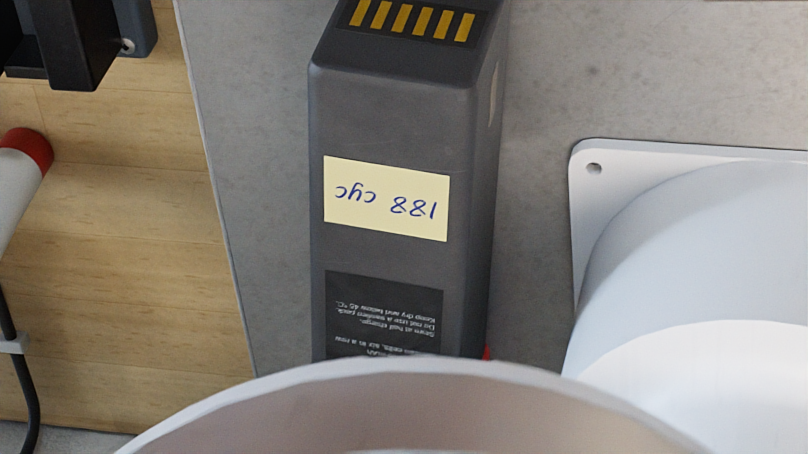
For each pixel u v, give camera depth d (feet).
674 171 1.729
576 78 1.706
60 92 2.496
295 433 0.391
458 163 1.569
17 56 2.328
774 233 1.608
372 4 1.611
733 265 1.585
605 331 1.623
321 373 0.436
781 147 1.703
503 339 1.962
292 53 1.767
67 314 2.804
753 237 1.609
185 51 1.798
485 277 1.833
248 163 1.878
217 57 1.793
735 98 1.678
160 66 2.422
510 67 1.716
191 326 2.754
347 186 1.614
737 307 1.540
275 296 2.002
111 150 2.547
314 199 1.638
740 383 1.558
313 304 1.730
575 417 0.413
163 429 0.442
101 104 2.493
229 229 1.949
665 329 1.555
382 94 1.538
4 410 3.004
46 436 3.003
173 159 2.530
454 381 0.423
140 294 2.733
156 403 2.897
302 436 0.388
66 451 2.970
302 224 1.918
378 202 1.618
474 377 0.428
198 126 2.478
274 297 2.003
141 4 2.313
